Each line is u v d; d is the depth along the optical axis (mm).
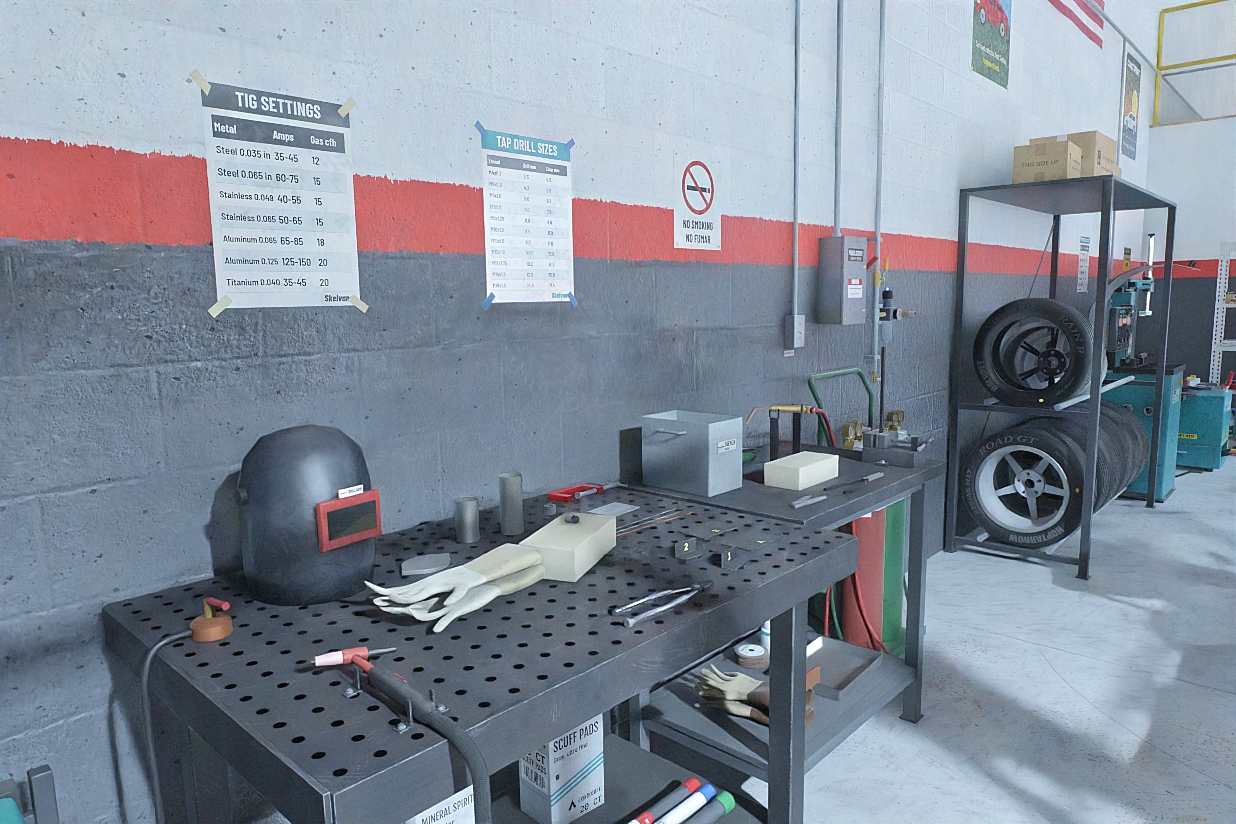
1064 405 3994
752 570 1514
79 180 1350
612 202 2301
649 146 2398
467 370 1976
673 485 2232
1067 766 2387
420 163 1831
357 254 1736
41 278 1322
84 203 1358
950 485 4358
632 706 2429
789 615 1698
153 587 1488
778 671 1733
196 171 1484
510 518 1766
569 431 2250
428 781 931
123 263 1409
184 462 1511
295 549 1352
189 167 1475
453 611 1275
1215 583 3846
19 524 1327
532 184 2077
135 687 1478
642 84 2353
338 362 1724
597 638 1223
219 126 1505
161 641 1199
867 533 3024
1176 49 8274
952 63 4008
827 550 1625
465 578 1360
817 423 3286
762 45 2784
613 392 2370
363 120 1720
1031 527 4183
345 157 1695
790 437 3137
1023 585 3877
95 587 1417
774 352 3001
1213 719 2627
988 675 2971
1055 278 5448
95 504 1407
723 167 2676
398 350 1829
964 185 4251
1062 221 5658
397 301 1817
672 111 2462
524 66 2028
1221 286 7000
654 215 2440
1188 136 7373
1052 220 5477
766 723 2278
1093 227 6309
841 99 3135
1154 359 7759
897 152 3629
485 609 1348
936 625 3431
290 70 1596
